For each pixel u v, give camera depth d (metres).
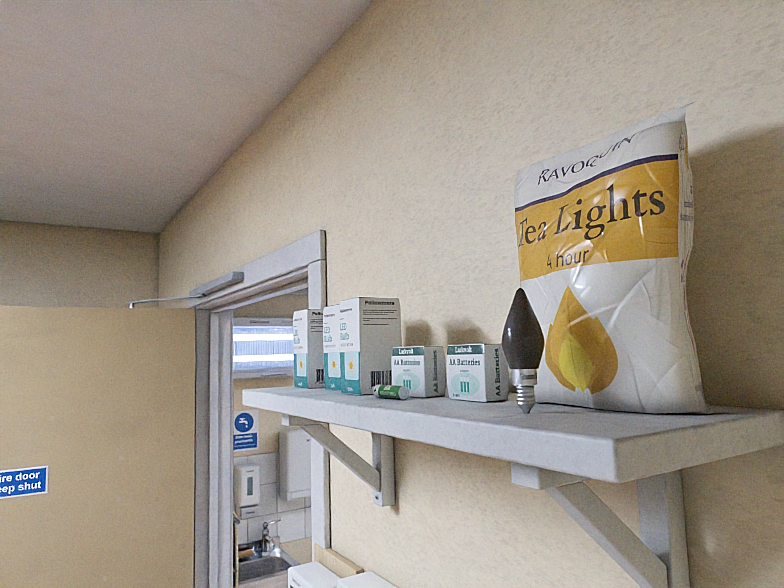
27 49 1.075
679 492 0.468
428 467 0.782
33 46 1.066
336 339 0.765
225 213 1.703
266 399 0.761
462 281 0.731
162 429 1.849
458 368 0.564
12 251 2.361
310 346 0.826
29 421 1.673
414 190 0.833
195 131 1.488
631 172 0.424
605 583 0.535
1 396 1.646
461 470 0.721
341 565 0.960
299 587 0.957
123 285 2.576
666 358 0.400
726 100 0.453
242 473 2.685
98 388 1.771
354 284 0.984
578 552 0.563
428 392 0.601
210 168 1.783
